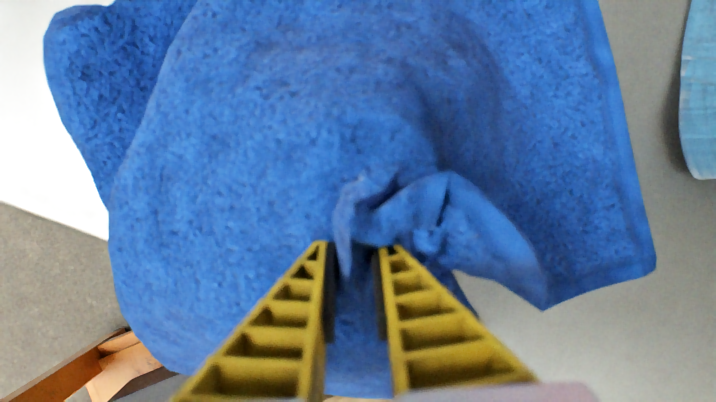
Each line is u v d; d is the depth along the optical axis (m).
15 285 0.967
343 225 0.117
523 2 0.197
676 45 0.205
